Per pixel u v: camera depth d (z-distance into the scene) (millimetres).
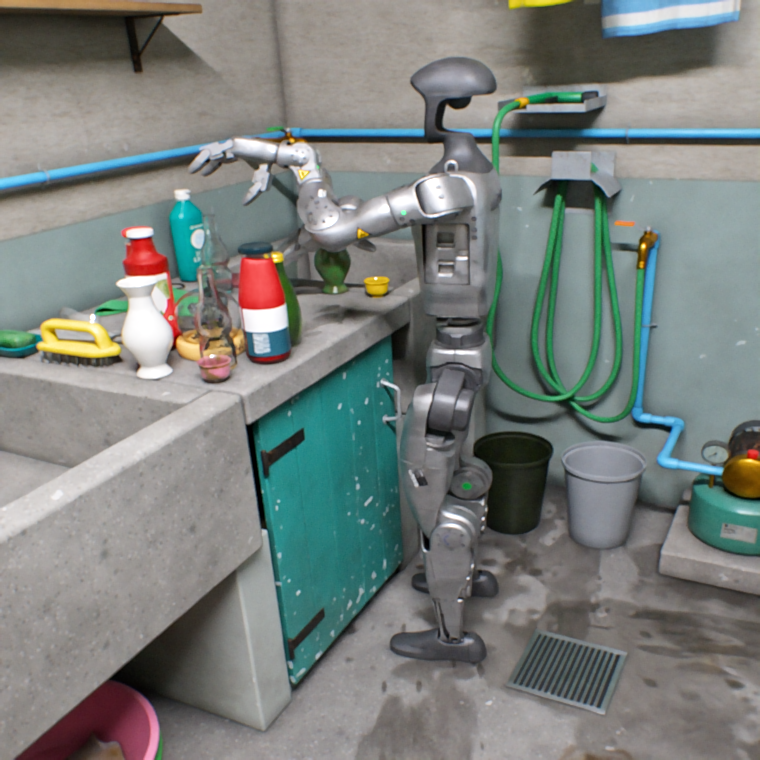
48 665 1040
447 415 1498
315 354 1489
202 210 2093
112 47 1758
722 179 1921
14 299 1643
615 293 2109
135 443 1156
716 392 2143
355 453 1741
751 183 1895
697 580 1999
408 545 2107
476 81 1337
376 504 1876
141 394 1332
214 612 1517
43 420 1472
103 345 1438
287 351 1433
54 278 1721
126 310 1770
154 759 1421
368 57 2165
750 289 1996
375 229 1345
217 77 2064
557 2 1643
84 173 1702
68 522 1030
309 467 1580
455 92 1344
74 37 1668
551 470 2466
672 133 1889
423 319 1880
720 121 1871
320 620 1723
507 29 1985
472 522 1641
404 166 2253
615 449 2193
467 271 1438
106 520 1088
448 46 2063
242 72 2145
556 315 2244
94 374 1421
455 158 1408
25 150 1612
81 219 1761
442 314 1512
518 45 1990
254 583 1492
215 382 1356
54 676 1053
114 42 1760
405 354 1869
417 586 2018
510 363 2370
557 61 1967
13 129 1581
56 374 1429
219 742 1599
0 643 968
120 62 1784
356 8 2123
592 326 2213
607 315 2182
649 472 2327
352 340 1600
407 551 2108
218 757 1565
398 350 1872
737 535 1950
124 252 1882
